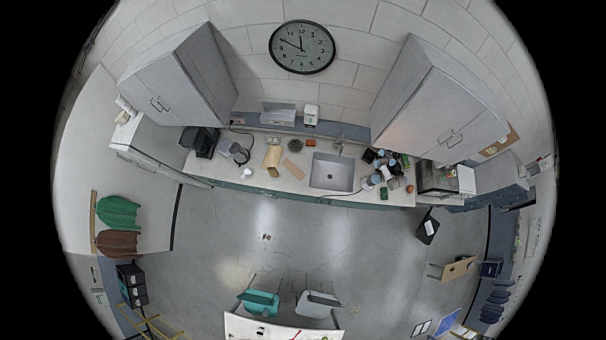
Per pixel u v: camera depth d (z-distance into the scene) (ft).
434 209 7.382
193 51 1.566
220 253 6.647
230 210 7.325
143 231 4.407
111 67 1.266
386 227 7.163
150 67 1.283
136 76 1.334
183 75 1.643
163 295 5.266
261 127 5.074
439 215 7.261
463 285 5.430
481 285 4.561
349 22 1.572
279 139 5.164
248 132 5.239
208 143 4.955
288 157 4.983
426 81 1.297
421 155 3.017
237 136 5.194
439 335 3.990
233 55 2.367
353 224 7.231
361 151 5.086
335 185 5.377
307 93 3.350
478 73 1.248
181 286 5.763
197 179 6.071
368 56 2.112
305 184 4.742
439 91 1.336
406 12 1.074
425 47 1.250
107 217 2.241
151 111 2.527
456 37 0.967
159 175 5.681
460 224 6.997
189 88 1.950
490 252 5.340
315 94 3.345
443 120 1.776
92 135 1.518
